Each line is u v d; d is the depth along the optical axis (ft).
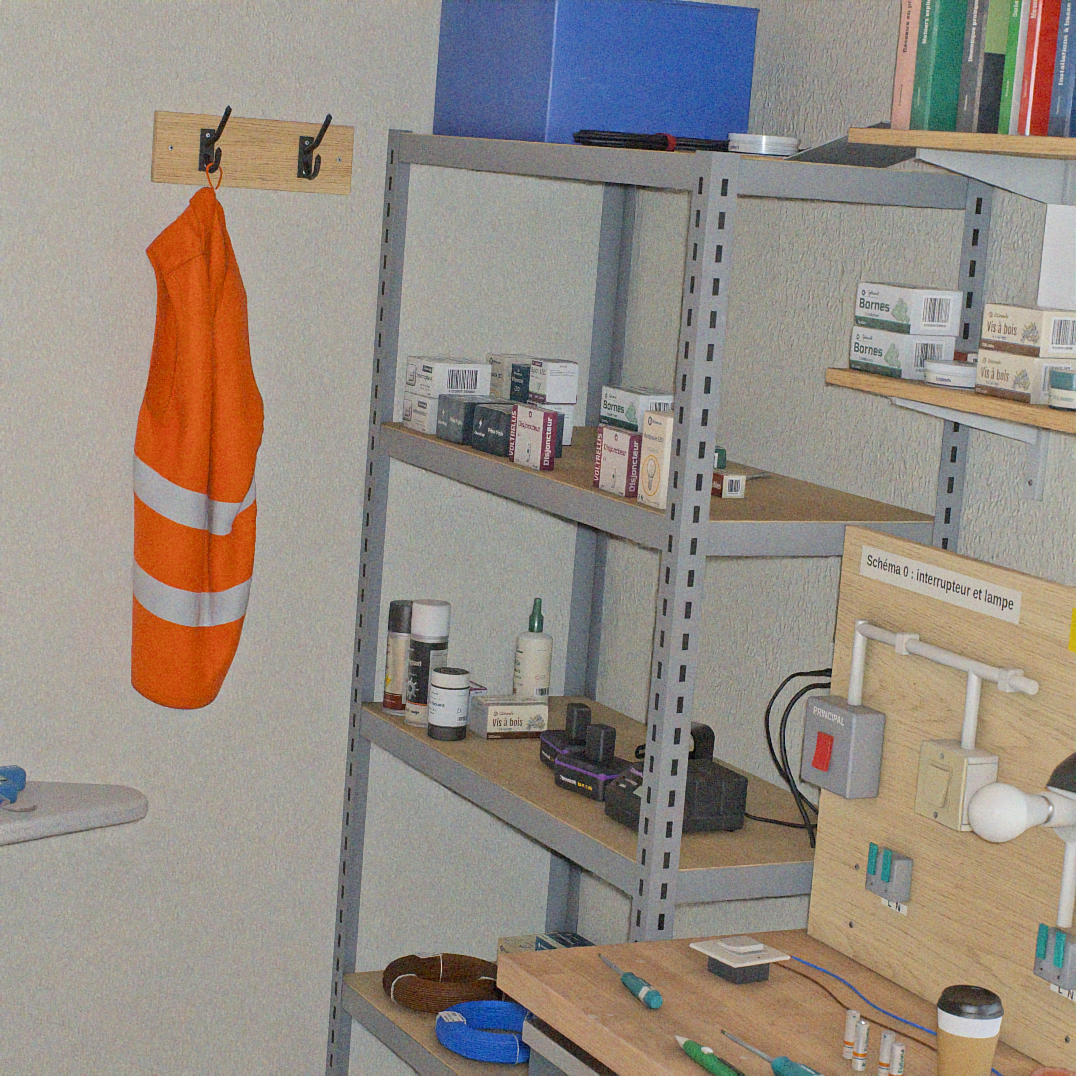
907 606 9.619
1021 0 9.041
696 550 9.968
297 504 12.586
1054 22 8.998
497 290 12.883
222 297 11.964
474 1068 11.783
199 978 12.769
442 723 12.068
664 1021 9.065
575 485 10.734
